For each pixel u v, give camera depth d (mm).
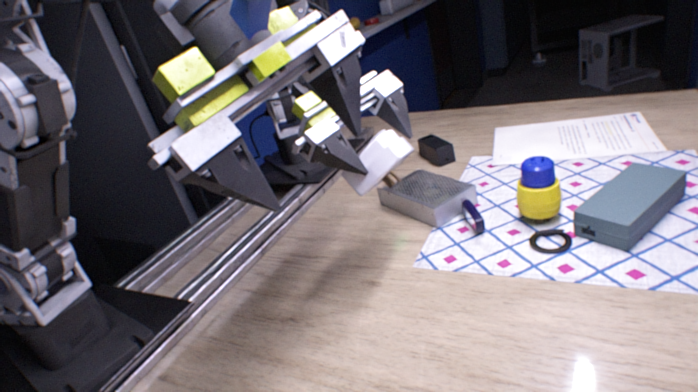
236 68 302
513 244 655
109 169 1511
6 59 386
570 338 487
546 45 3879
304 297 663
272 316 641
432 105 2809
